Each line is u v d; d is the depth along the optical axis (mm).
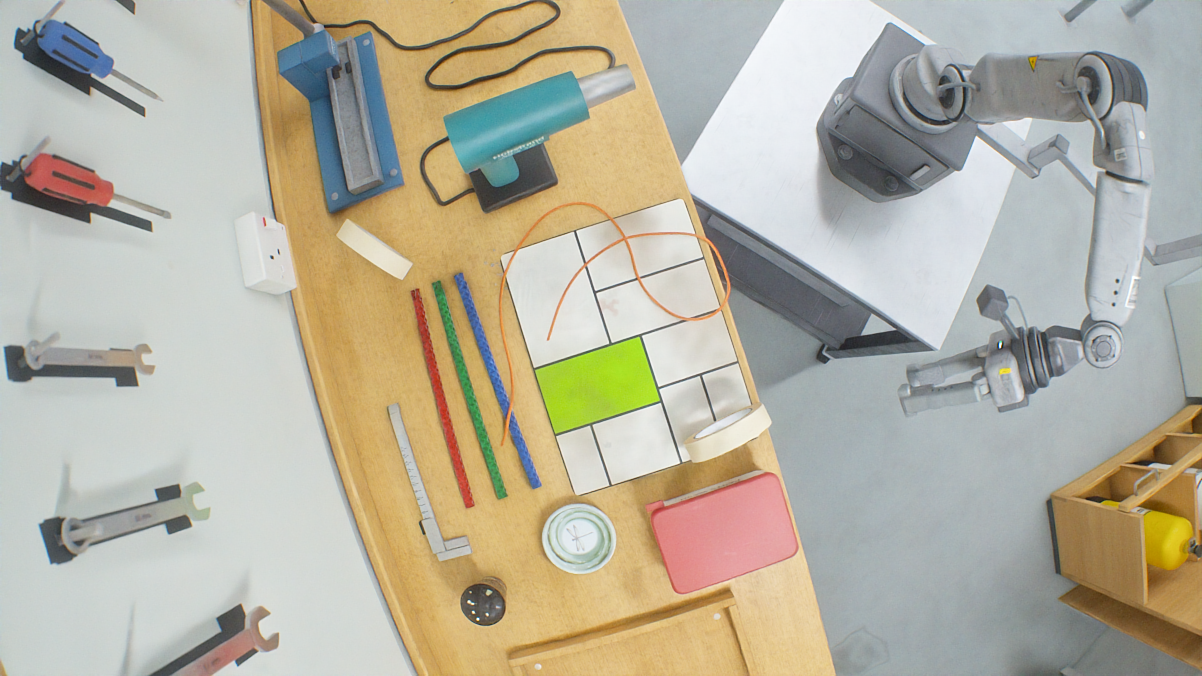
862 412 1792
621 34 926
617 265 903
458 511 889
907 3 1863
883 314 1100
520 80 922
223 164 695
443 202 903
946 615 1756
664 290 901
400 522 888
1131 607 1442
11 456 273
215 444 545
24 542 261
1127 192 466
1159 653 1409
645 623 856
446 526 887
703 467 892
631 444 890
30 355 296
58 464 320
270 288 735
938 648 1750
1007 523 1772
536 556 885
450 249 908
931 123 867
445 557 876
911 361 1799
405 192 913
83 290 395
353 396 897
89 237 413
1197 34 1879
